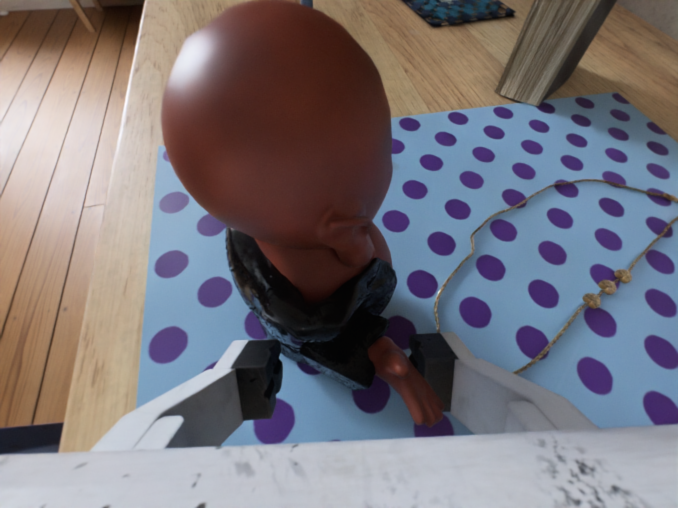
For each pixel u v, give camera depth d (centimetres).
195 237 15.4
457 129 21.5
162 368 12.1
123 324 13.2
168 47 25.4
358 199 5.4
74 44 160.0
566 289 15.2
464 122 22.0
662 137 22.7
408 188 18.2
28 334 82.4
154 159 18.5
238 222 5.1
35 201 105.6
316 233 5.7
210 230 15.7
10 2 172.0
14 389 75.4
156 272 14.3
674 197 18.9
